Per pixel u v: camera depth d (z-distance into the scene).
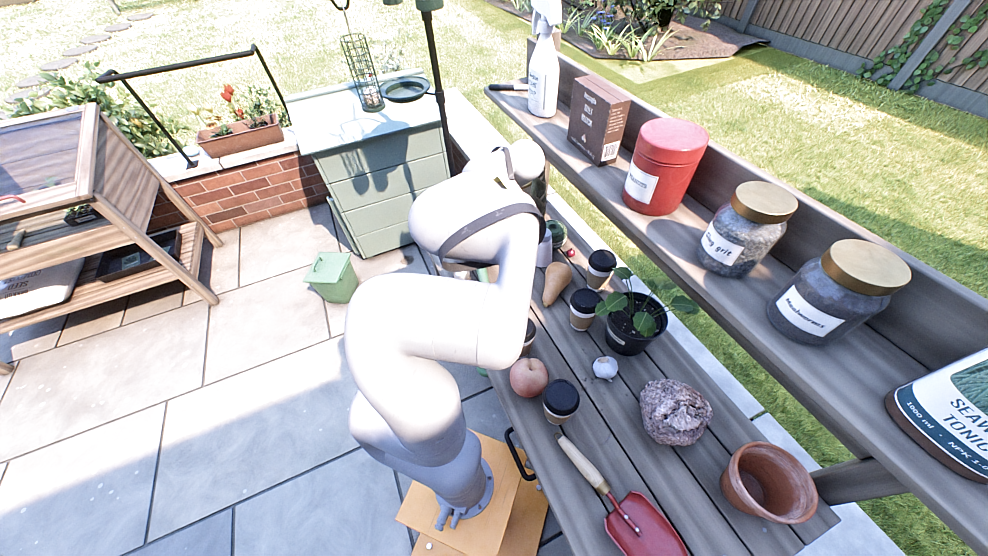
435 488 0.503
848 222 0.416
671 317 1.241
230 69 4.595
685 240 0.537
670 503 0.598
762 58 3.996
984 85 2.926
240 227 2.401
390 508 1.311
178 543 1.273
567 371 0.758
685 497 0.602
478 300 0.317
